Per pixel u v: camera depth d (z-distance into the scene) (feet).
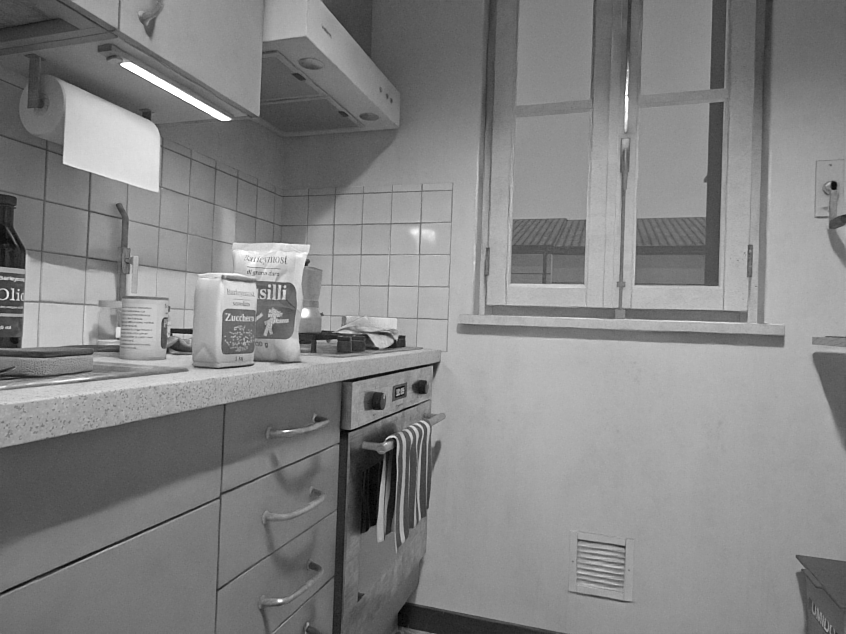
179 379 2.296
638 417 5.251
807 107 4.896
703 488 5.070
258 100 4.146
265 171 6.135
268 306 3.327
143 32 3.108
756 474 4.945
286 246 3.430
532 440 5.542
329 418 3.743
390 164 6.073
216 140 5.352
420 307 5.919
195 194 5.087
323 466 3.681
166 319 3.282
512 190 5.793
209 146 5.261
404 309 5.973
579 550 5.360
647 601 5.188
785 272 4.916
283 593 3.255
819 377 4.819
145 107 4.038
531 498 5.531
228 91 3.816
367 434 4.181
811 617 4.510
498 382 5.658
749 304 5.213
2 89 3.443
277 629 3.207
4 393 1.750
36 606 1.814
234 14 3.853
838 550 4.747
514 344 5.619
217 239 5.394
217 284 2.799
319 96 5.135
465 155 5.821
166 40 3.271
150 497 2.263
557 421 5.473
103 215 4.164
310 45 4.206
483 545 5.663
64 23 2.989
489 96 6.011
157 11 3.063
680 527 5.120
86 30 2.960
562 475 5.447
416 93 6.002
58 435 1.727
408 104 6.027
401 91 6.055
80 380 2.085
